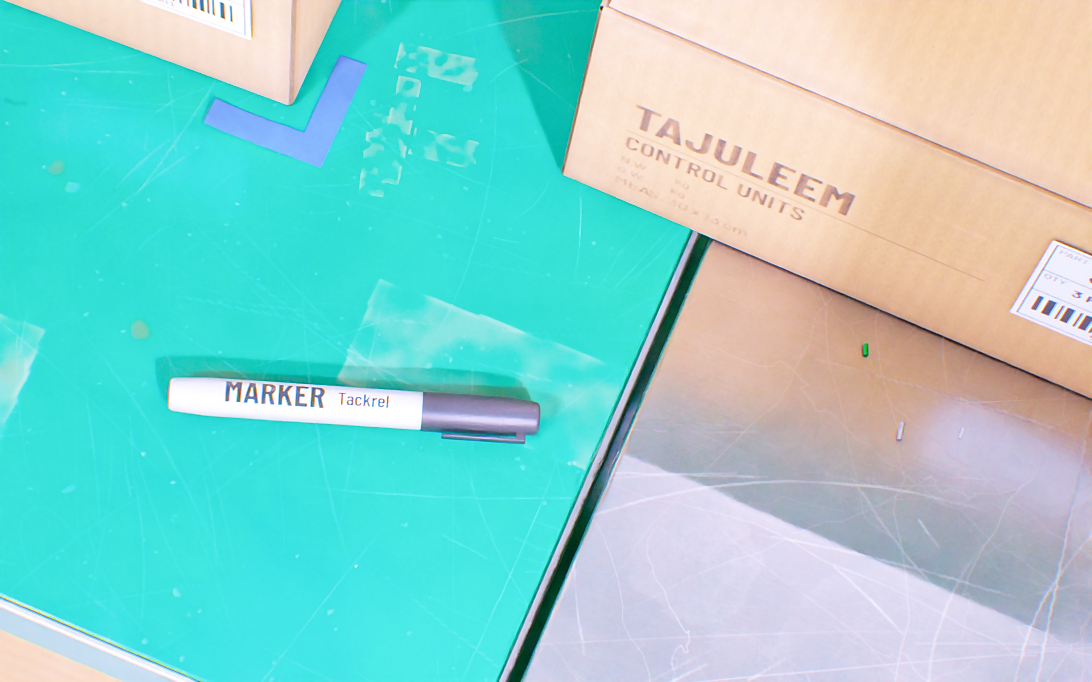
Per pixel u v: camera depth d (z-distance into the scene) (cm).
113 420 100.9
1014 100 94.6
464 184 106.5
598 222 106.4
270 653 97.8
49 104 106.1
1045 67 95.2
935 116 94.0
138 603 98.1
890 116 93.8
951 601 101.3
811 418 103.8
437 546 100.1
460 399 101.1
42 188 104.6
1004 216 96.1
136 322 102.6
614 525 101.2
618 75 98.4
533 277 105.1
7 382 101.1
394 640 98.5
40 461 100.0
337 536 99.9
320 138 106.6
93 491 99.7
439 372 103.0
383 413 100.7
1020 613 101.4
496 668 98.4
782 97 95.2
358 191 105.9
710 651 99.5
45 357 101.7
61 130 105.7
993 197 95.3
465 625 99.0
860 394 104.4
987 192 95.2
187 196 105.0
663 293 105.6
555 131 107.9
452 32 109.3
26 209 104.1
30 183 104.6
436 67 108.5
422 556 99.9
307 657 97.9
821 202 100.5
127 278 103.4
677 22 94.5
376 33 108.9
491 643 98.8
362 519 100.3
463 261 105.1
